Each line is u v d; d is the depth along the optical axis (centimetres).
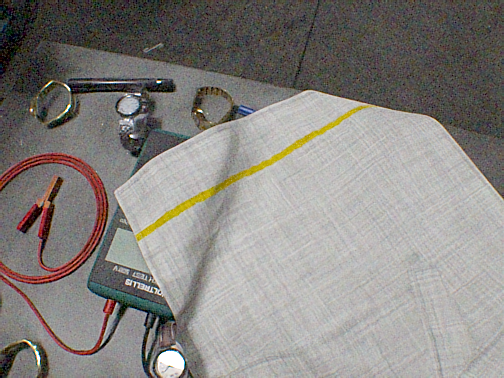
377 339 42.1
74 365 42.1
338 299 43.7
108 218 48.7
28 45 178.9
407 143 49.4
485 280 41.4
